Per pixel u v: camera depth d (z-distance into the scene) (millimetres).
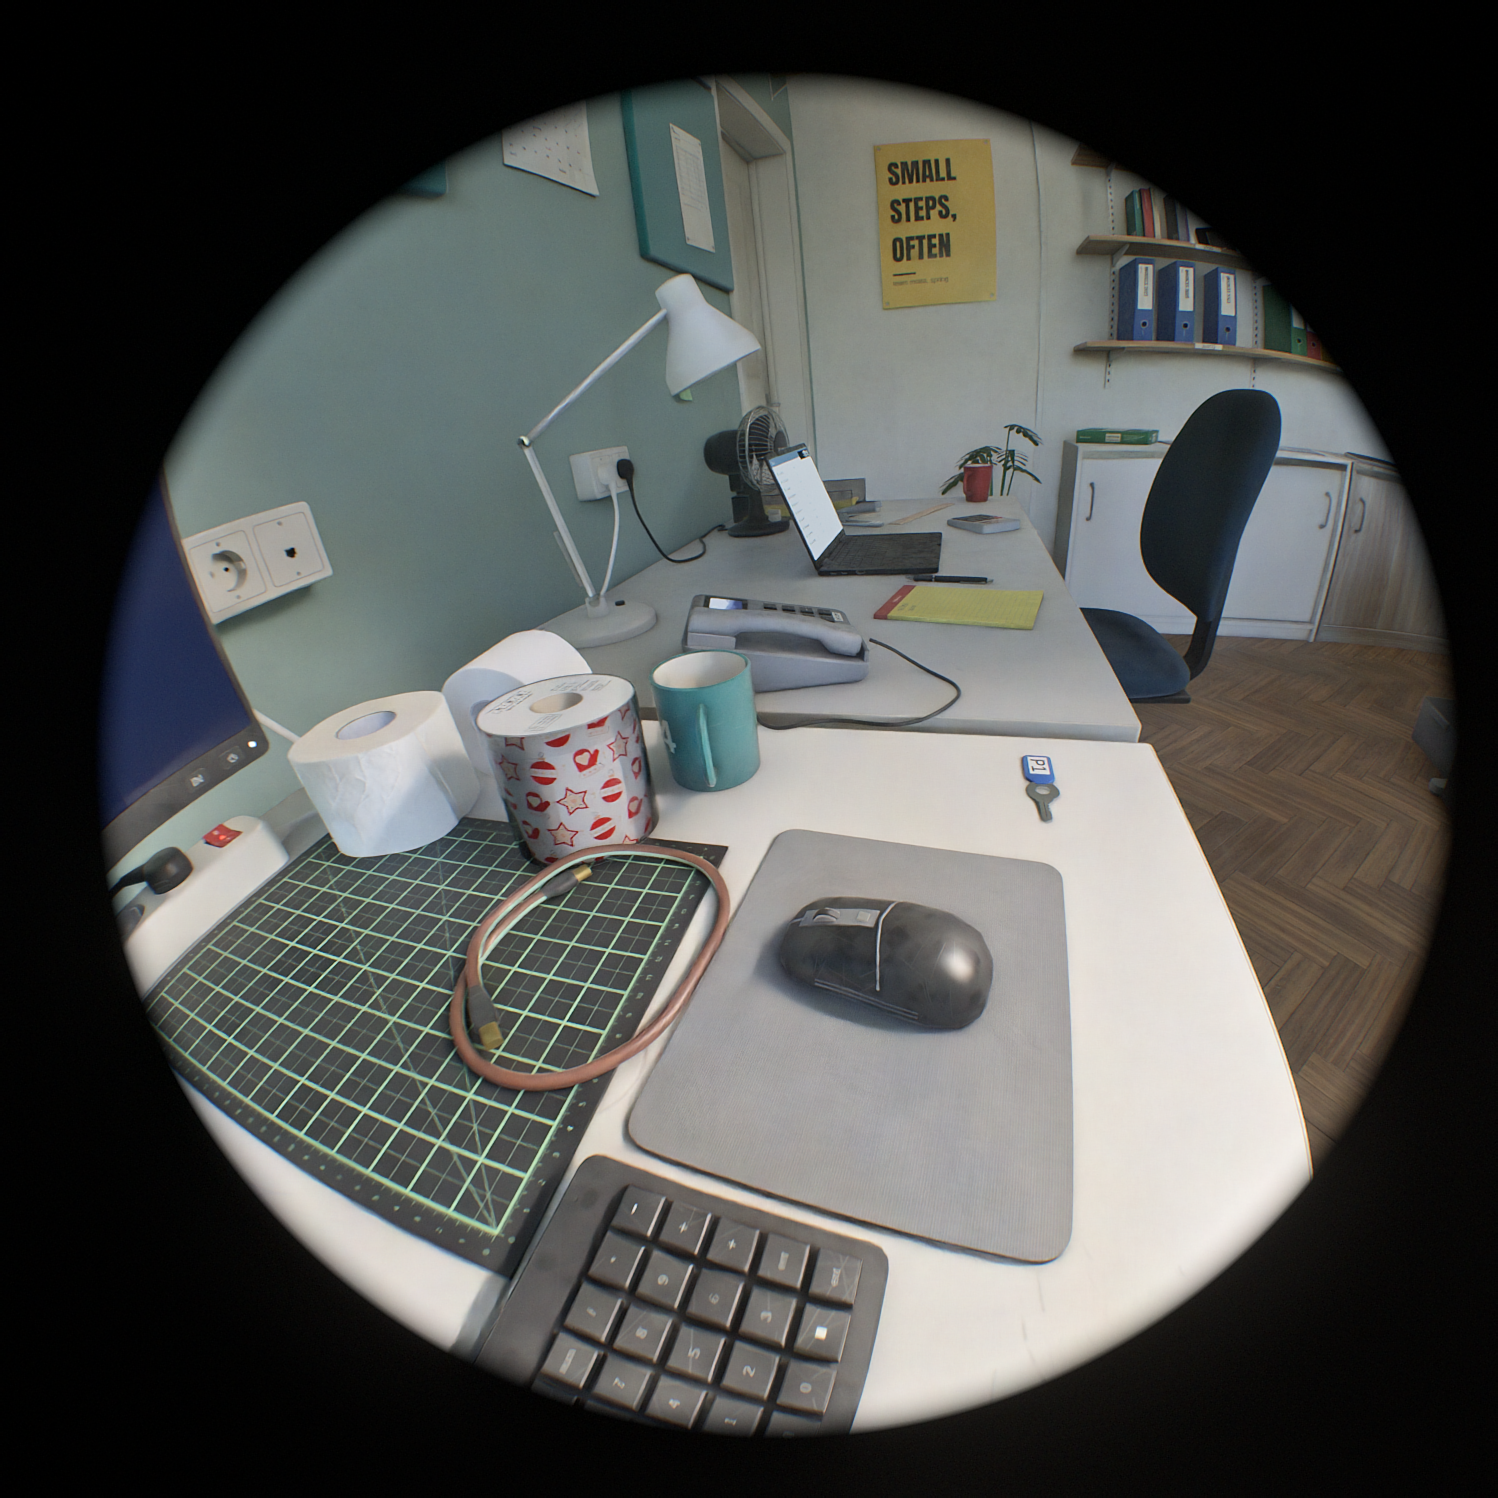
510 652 504
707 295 1526
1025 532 1220
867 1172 228
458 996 314
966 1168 224
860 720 572
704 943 348
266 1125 251
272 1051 291
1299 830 1377
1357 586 2185
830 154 2187
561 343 969
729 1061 278
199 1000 322
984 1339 173
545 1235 200
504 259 806
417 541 734
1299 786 1527
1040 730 539
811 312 2564
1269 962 1070
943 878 370
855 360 2629
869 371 2639
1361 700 1891
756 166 2129
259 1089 269
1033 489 2706
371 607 677
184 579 245
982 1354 168
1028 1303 181
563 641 549
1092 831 399
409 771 426
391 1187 230
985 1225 205
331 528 613
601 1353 165
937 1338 176
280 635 569
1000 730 549
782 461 1031
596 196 996
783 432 1352
